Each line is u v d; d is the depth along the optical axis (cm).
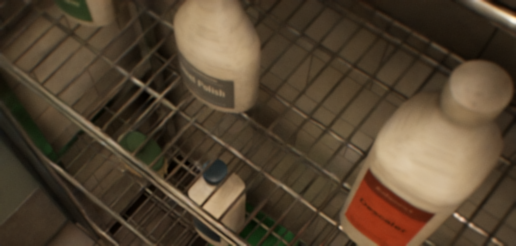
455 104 31.9
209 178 75.0
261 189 133.5
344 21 68.5
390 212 42.3
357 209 46.2
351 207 47.2
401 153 37.1
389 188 39.8
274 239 128.9
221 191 78.3
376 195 41.8
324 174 104.4
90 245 156.8
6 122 96.8
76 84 104.3
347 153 92.6
